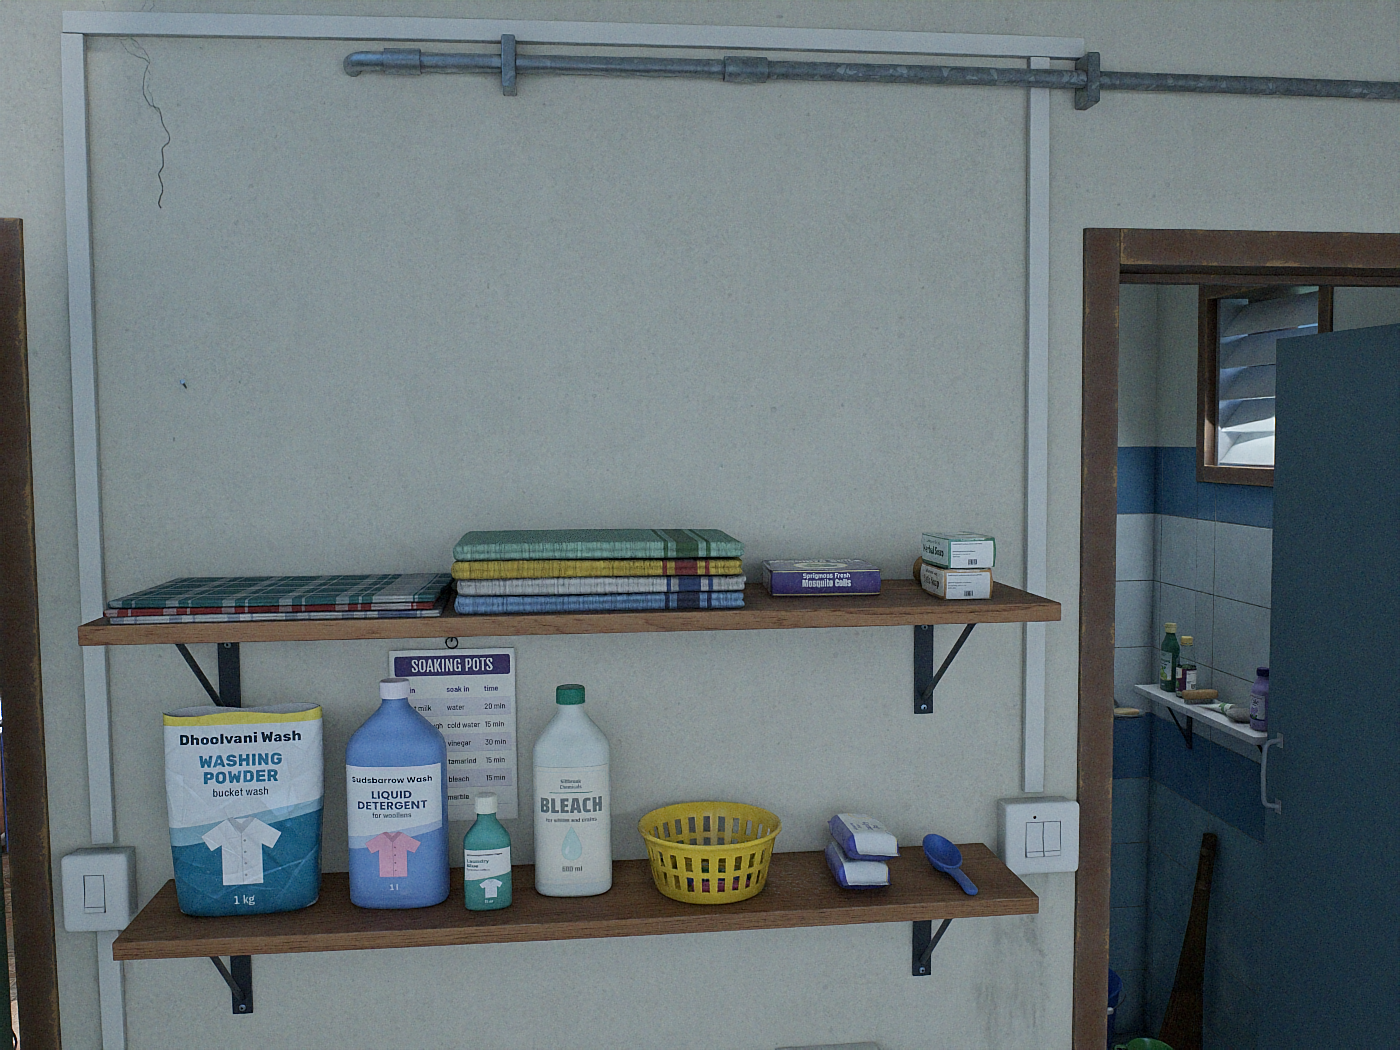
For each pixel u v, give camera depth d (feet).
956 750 5.075
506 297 4.751
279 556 4.717
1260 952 10.125
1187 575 11.273
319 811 4.427
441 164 4.691
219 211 4.610
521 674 4.852
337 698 4.777
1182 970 10.846
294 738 4.383
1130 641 11.962
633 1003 4.990
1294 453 8.654
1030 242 4.924
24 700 4.617
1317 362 8.380
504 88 4.589
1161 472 11.739
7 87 4.496
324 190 4.649
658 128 4.775
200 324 4.629
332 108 4.632
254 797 4.343
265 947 4.184
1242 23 5.014
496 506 4.799
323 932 4.216
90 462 4.570
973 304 4.962
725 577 4.196
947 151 4.909
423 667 4.786
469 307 4.738
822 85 4.836
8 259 4.509
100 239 4.568
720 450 4.884
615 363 4.815
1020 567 5.055
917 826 5.077
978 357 4.978
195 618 3.946
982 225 4.945
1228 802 10.609
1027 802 4.997
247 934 4.199
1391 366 7.655
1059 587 5.080
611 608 4.151
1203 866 10.783
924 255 4.926
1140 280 5.265
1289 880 8.779
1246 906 10.334
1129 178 5.002
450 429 4.760
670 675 4.919
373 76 4.642
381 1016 4.876
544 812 4.506
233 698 4.711
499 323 4.755
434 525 4.776
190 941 4.154
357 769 4.383
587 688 4.885
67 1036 4.742
